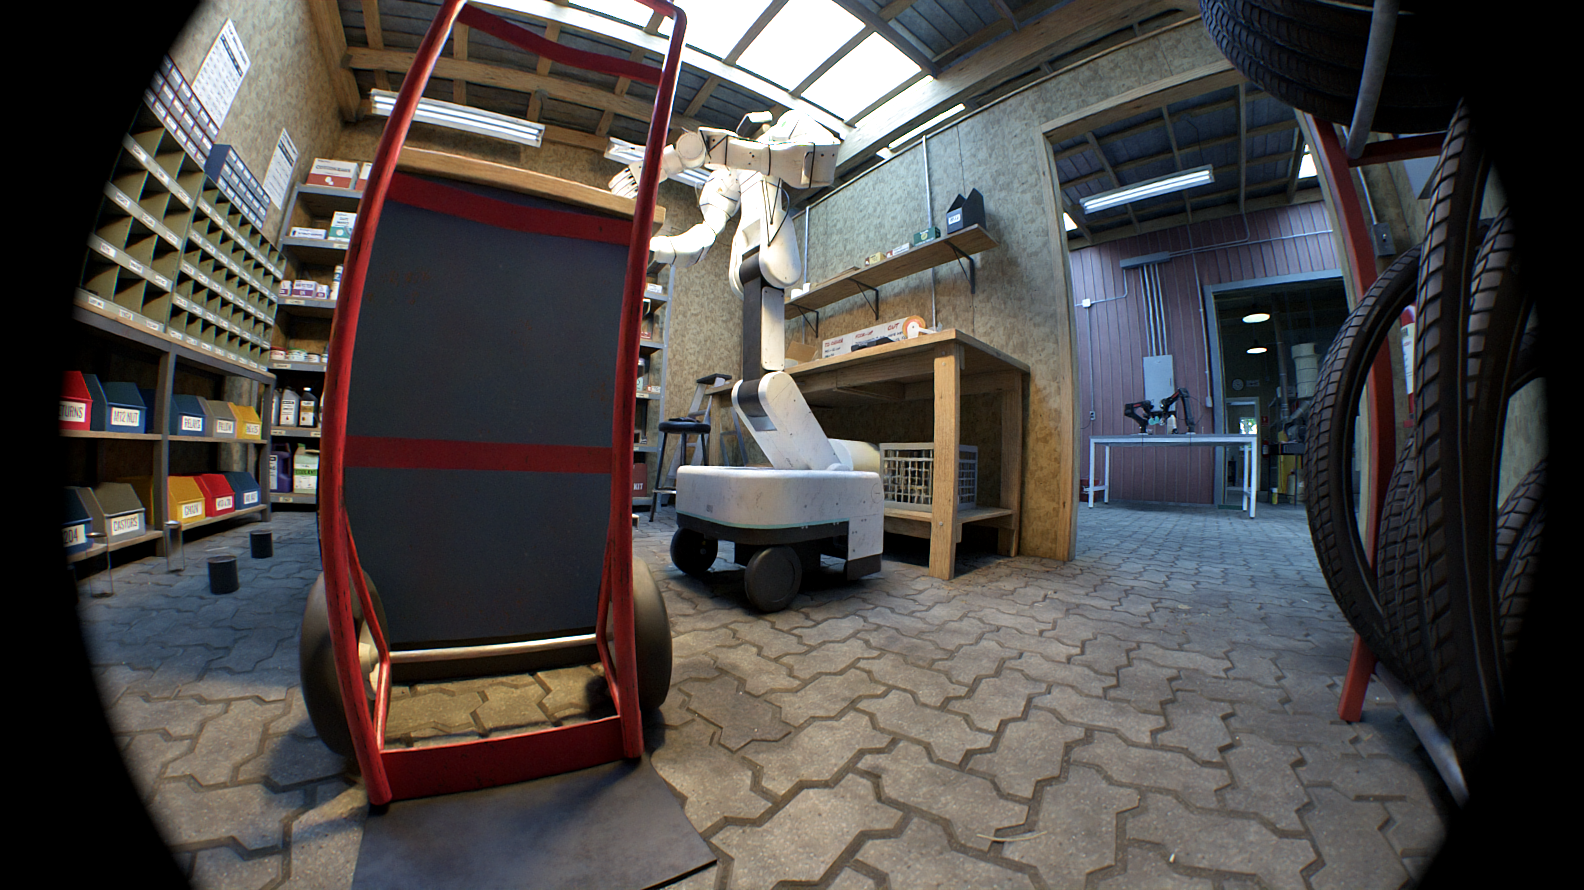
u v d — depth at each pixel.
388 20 1.318
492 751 0.377
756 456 3.731
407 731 0.421
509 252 0.636
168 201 0.469
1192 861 0.251
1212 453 3.813
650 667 0.529
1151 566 1.503
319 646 0.287
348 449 0.296
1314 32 0.237
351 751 0.297
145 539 0.482
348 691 0.270
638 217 0.480
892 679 0.760
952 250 2.043
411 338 0.540
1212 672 0.615
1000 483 1.988
